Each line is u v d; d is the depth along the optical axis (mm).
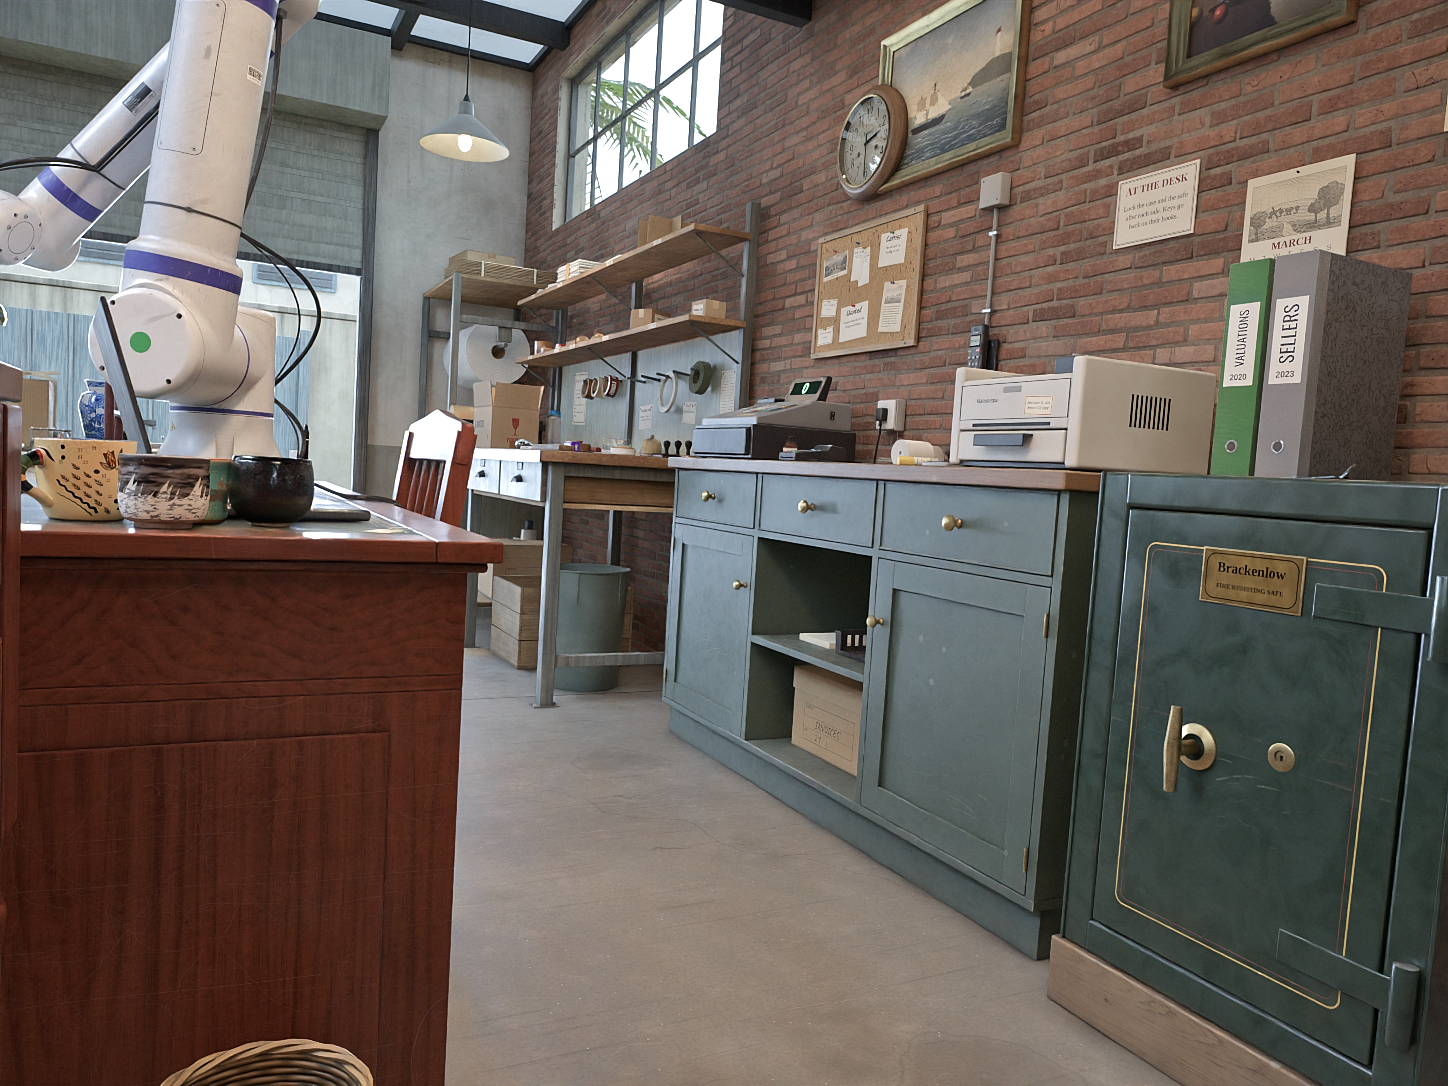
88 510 1009
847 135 3229
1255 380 1658
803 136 3542
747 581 2828
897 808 2200
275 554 976
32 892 934
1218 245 2074
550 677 3563
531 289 5831
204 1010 1009
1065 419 1852
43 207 1603
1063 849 1859
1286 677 1376
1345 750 1303
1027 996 1735
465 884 2046
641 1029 1558
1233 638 1448
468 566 1073
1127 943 1601
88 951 958
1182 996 1509
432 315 6428
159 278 1449
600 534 5255
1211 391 1962
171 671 972
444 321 6465
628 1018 1587
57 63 5321
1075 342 2412
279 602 1010
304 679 1028
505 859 2187
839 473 2386
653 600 4628
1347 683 1303
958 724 2041
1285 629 1379
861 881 2189
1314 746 1340
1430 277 1711
